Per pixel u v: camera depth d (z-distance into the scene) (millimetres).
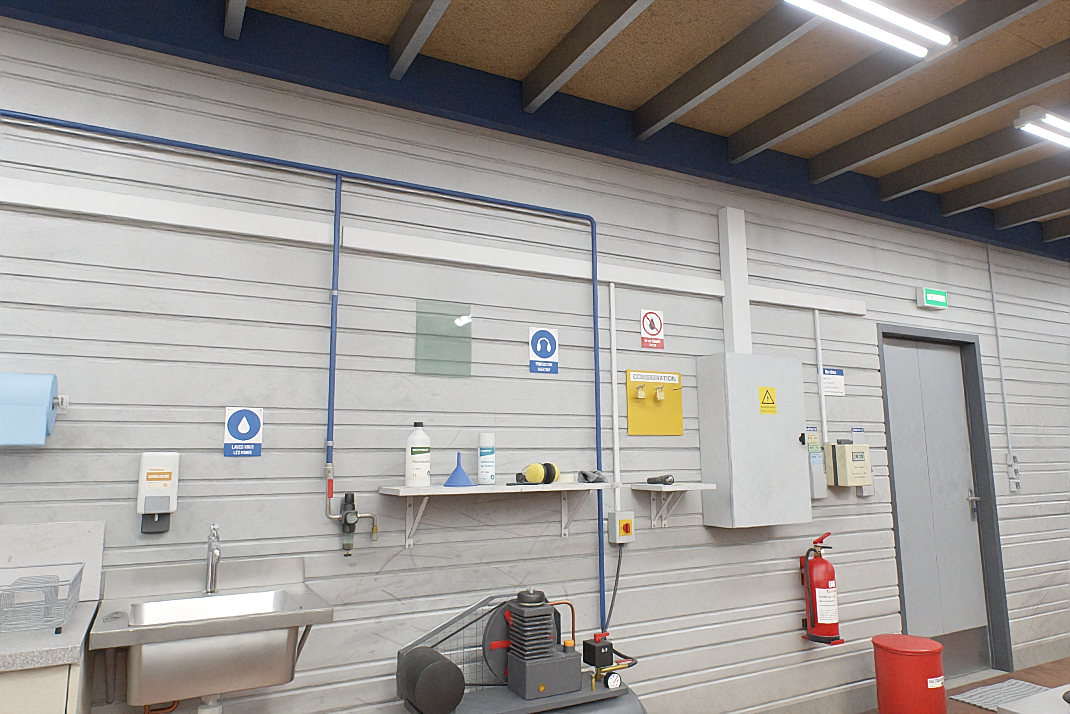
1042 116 2989
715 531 3323
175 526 2275
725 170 3584
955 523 4344
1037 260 5076
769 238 3770
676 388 3316
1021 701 1539
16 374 1996
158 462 2192
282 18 2600
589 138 3199
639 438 3189
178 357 2346
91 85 2334
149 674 1812
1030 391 4774
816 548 3473
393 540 2601
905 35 2451
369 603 2536
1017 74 2946
